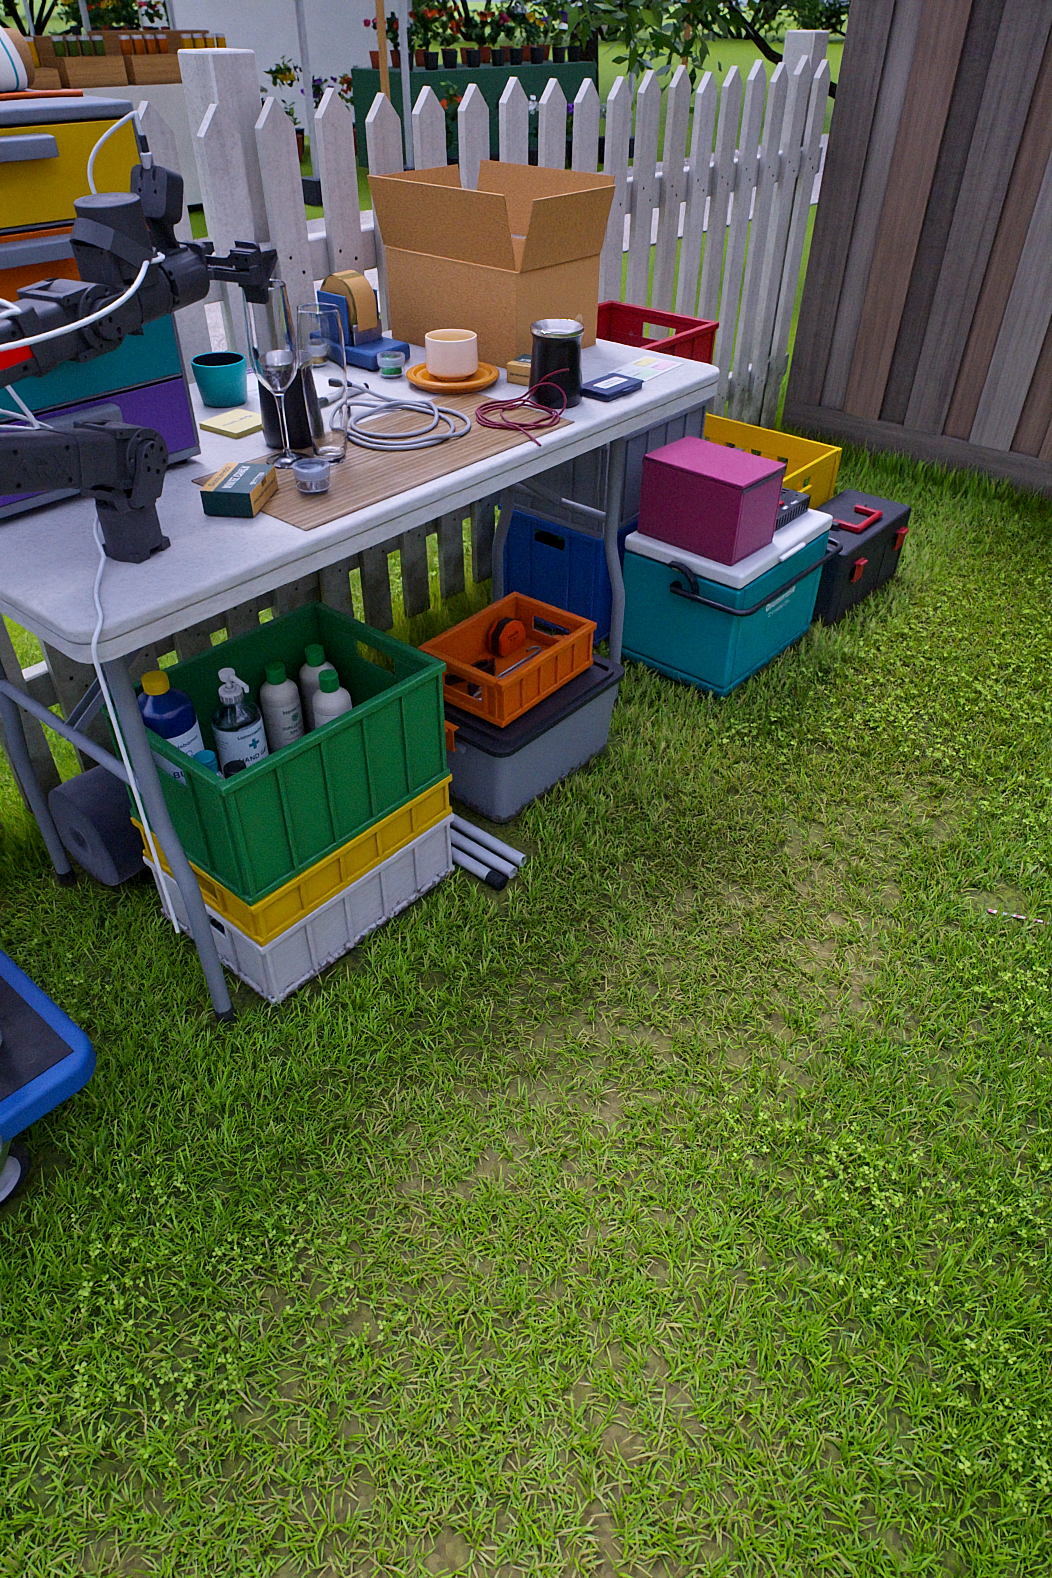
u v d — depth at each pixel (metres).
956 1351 1.126
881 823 1.862
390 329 1.964
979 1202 1.262
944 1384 1.097
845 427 3.287
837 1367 1.125
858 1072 1.434
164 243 1.035
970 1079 1.423
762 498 1.995
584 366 1.686
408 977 1.560
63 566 1.087
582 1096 1.399
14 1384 1.099
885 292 3.012
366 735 1.412
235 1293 1.173
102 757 1.296
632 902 1.699
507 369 1.598
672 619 2.157
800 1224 1.256
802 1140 1.334
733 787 1.948
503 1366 1.116
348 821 1.470
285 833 1.376
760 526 2.040
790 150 2.775
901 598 2.556
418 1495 1.019
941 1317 1.169
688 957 1.603
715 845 1.809
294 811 1.371
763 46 5.223
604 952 1.597
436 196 1.566
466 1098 1.395
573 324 1.497
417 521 1.269
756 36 5.213
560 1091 1.405
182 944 1.604
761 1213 1.262
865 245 2.998
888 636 2.404
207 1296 1.161
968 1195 1.285
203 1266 1.209
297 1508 1.017
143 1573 0.963
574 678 1.901
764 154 2.698
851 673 2.248
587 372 1.660
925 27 2.638
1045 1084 1.421
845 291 3.098
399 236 1.676
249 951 1.479
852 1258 1.223
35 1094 1.180
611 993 1.544
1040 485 2.982
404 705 1.449
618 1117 1.374
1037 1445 1.052
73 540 1.138
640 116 2.267
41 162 1.040
